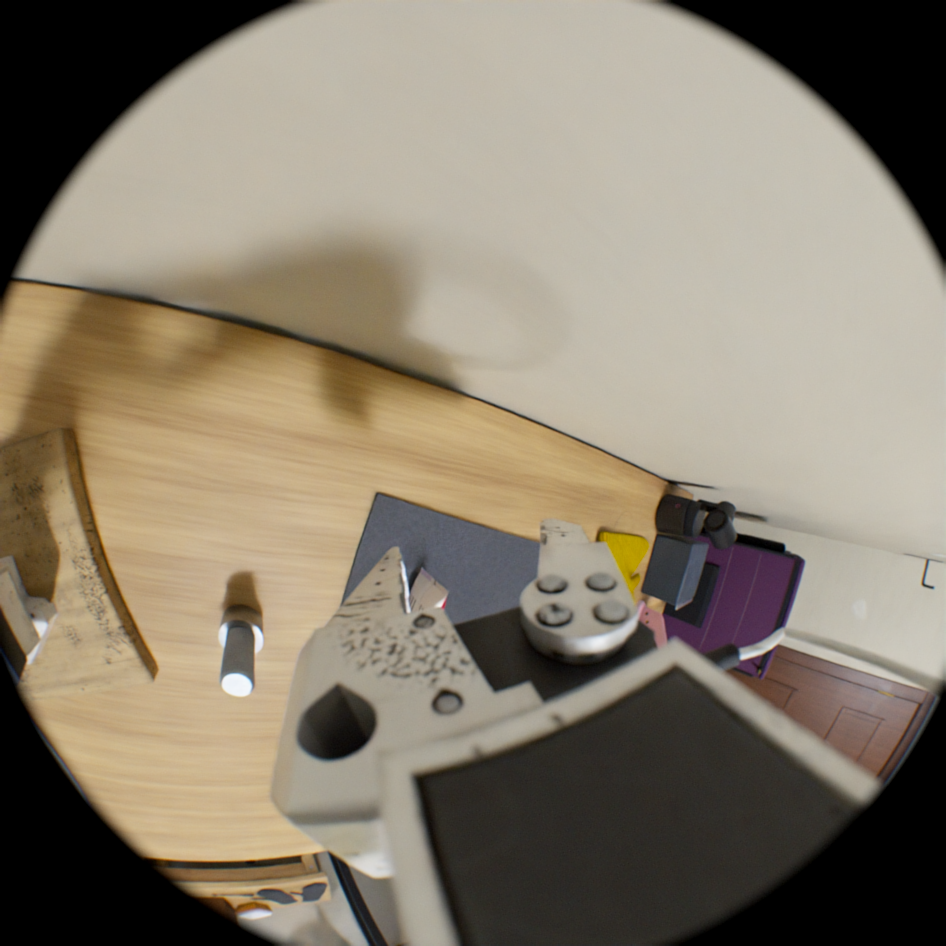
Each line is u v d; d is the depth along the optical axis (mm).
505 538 284
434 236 73
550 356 145
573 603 53
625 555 422
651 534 486
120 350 102
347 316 139
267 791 169
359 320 142
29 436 66
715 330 80
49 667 60
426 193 57
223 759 148
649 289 74
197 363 134
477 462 260
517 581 302
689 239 50
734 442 186
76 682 73
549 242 68
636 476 423
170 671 131
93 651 87
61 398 80
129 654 104
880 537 378
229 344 144
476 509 266
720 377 108
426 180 52
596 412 222
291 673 187
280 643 182
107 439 105
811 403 91
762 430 144
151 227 54
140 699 113
